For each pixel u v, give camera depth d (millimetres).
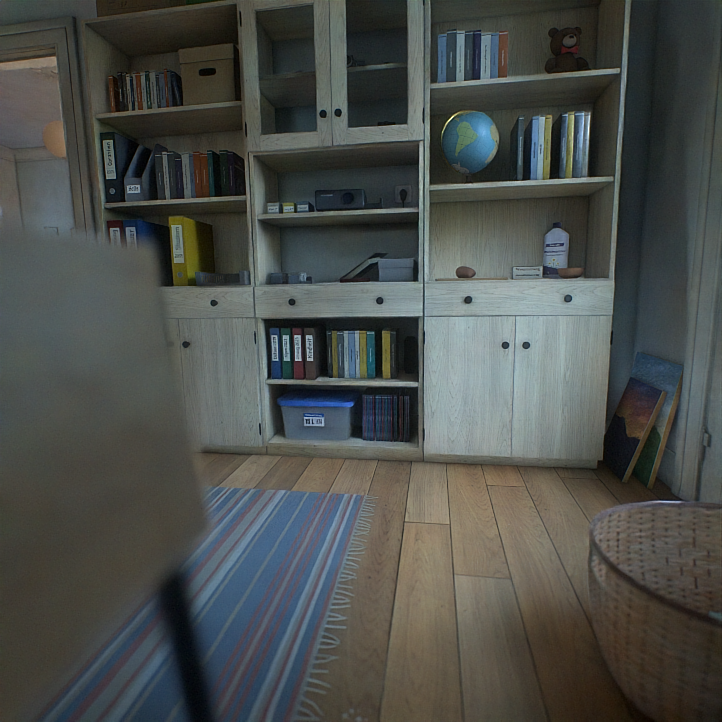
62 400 185
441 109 2076
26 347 172
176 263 2152
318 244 2352
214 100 2016
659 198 1939
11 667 151
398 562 1353
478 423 2003
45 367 179
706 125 1560
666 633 761
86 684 938
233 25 2072
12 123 6661
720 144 1501
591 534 967
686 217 1730
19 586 157
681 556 1099
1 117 6424
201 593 1219
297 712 872
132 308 231
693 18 1683
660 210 1930
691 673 744
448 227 2213
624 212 2102
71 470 185
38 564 166
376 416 2178
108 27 2065
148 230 2243
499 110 2097
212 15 1993
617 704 878
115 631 1085
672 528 1105
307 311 2049
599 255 1954
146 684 936
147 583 220
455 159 1951
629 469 1849
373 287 1985
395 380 2099
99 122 2131
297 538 1482
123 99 2135
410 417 2308
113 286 220
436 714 866
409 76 1831
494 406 1980
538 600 1176
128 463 217
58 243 192
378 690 920
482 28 2056
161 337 251
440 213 2209
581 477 1923
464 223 2198
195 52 1993
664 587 1094
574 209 2111
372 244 2308
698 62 1651
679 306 1776
